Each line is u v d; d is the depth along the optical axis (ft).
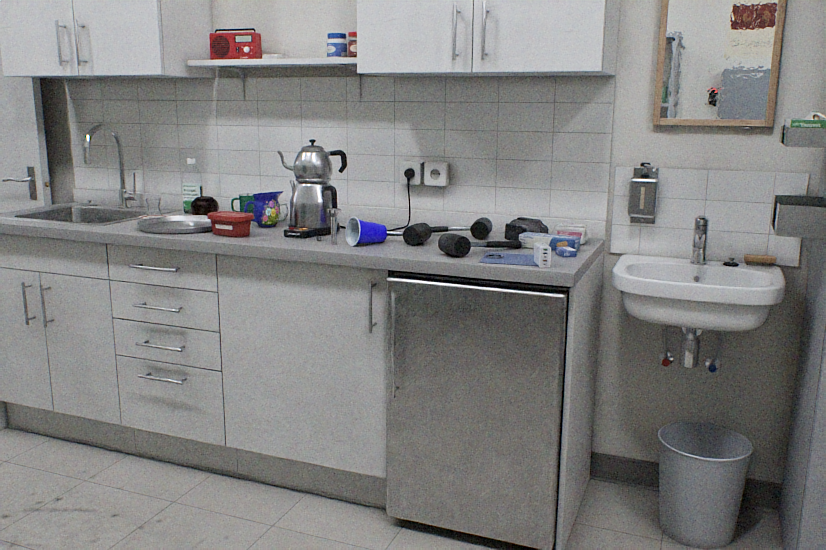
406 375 7.732
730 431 8.214
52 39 9.727
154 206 10.914
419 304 7.516
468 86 8.919
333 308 8.046
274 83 9.861
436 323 7.489
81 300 9.365
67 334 9.571
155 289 8.894
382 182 9.576
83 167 11.333
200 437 9.097
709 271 8.020
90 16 9.433
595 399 9.142
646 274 8.212
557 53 7.446
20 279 9.683
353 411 8.214
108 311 9.236
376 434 8.164
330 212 8.061
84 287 9.303
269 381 8.550
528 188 8.899
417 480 7.936
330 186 8.558
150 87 10.595
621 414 9.060
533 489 7.462
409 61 8.022
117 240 8.788
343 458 8.387
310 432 8.482
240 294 8.456
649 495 8.908
